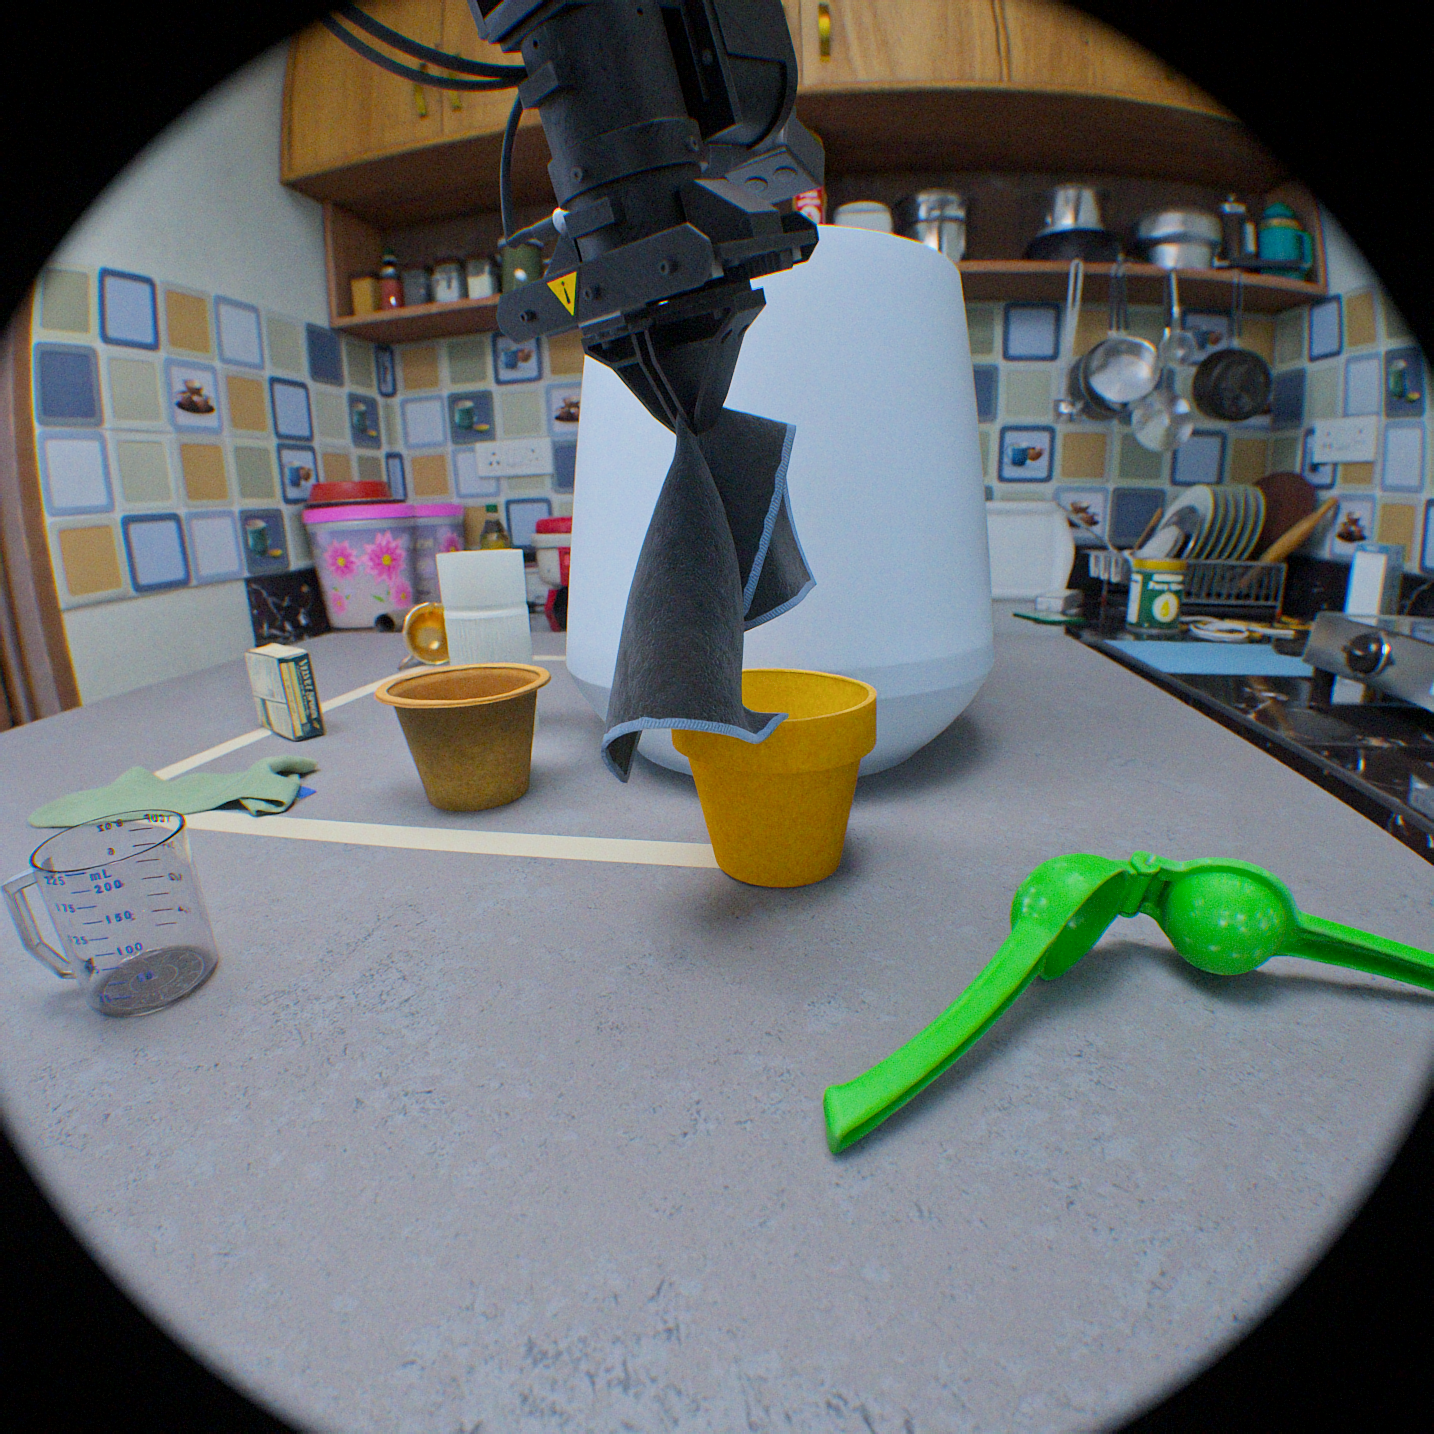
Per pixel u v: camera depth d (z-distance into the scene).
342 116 1.390
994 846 0.442
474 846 0.461
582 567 0.549
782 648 0.467
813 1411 0.151
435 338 1.904
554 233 0.289
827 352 0.436
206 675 1.044
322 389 1.690
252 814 0.518
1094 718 0.701
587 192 0.249
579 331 1.844
